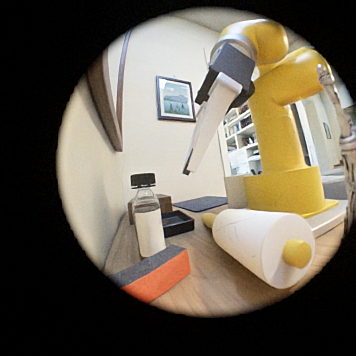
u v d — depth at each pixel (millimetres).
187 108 869
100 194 210
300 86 213
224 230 134
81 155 138
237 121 3359
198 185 816
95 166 195
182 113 844
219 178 900
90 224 142
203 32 1109
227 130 3589
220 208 423
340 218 163
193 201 626
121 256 173
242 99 186
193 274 127
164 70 842
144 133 716
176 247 140
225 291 98
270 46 184
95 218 166
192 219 263
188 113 866
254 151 2772
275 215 93
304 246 75
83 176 140
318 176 206
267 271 75
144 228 150
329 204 207
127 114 687
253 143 2845
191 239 219
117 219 355
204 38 1097
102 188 229
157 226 158
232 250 114
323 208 197
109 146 333
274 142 235
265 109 246
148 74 783
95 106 197
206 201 571
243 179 321
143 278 90
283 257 79
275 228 84
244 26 184
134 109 709
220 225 149
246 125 3017
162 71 834
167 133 780
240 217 125
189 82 905
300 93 223
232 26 196
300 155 228
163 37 885
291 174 202
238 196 347
